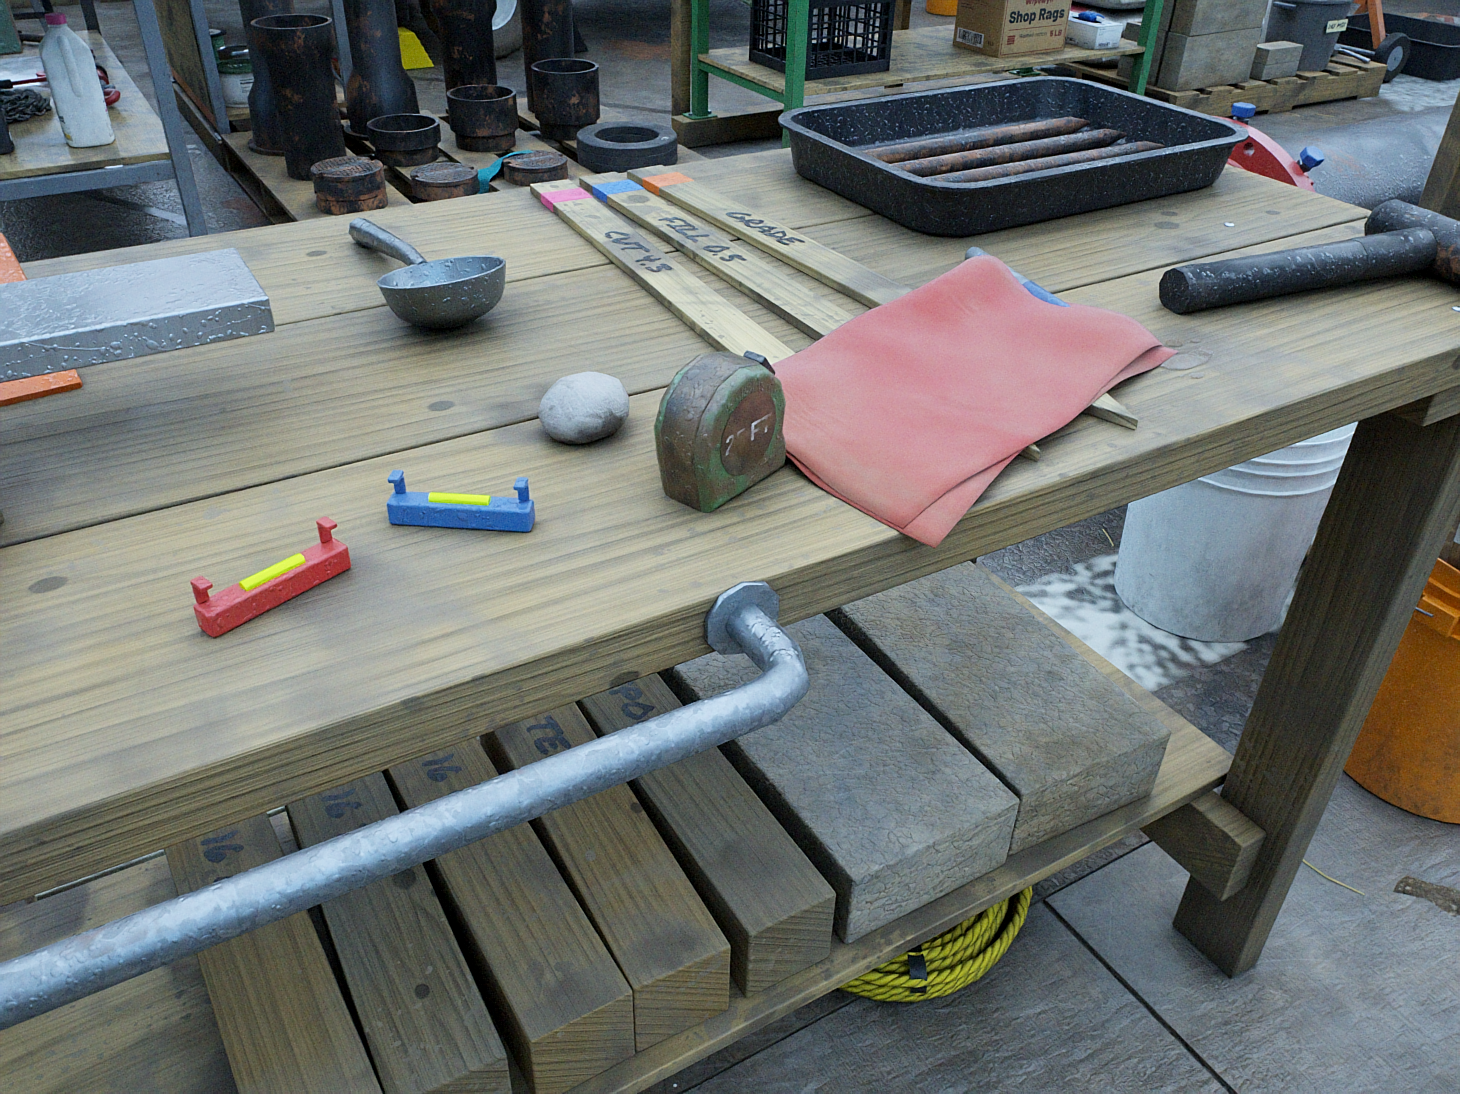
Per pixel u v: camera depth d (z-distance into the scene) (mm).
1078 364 766
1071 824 1179
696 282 880
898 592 1362
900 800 1092
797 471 667
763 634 558
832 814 1076
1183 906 1357
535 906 988
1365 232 982
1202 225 1033
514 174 3263
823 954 1048
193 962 1040
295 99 3145
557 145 3678
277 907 432
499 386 749
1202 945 1347
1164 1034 1265
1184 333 838
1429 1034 1271
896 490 637
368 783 1101
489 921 975
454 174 3172
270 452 674
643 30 5711
